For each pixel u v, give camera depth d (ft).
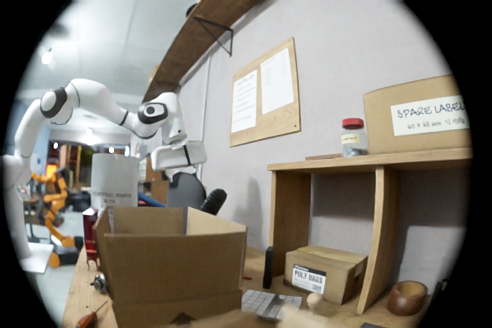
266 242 3.075
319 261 1.614
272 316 1.262
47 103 1.470
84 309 0.976
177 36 4.549
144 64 10.488
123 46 8.276
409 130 1.011
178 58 5.665
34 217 10.035
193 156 2.488
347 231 1.995
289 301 1.475
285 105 2.856
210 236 0.994
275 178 2.115
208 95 5.183
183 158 2.414
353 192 1.984
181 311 0.921
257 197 3.331
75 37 6.293
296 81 2.679
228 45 4.509
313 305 1.145
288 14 2.810
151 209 1.872
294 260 1.820
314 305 1.142
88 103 1.887
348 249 1.950
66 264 6.205
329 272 1.497
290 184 2.226
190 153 2.475
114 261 0.763
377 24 1.560
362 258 1.542
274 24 3.118
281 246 2.143
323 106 2.350
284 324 0.365
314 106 2.468
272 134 3.066
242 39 3.992
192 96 6.213
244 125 3.680
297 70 2.704
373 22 1.598
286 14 2.850
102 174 2.213
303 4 2.506
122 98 14.385
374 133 1.260
